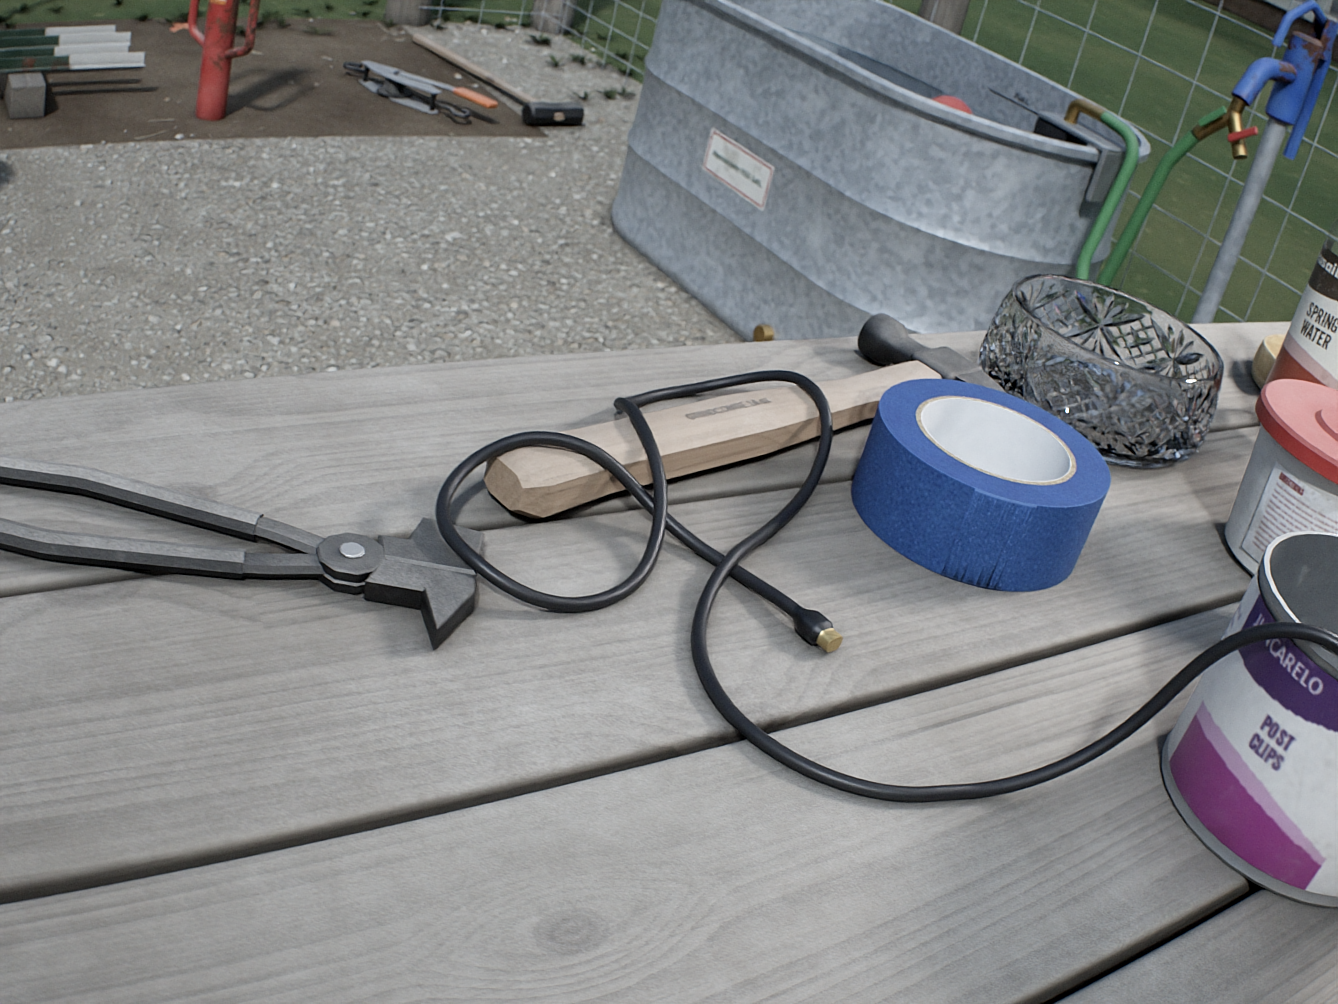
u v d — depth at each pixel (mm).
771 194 2555
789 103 2475
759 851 453
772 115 2520
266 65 3614
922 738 524
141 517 529
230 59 3085
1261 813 480
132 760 418
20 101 2904
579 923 409
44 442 556
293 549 527
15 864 369
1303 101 1954
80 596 478
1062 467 663
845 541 636
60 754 411
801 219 2493
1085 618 627
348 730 456
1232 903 498
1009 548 617
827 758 502
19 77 2935
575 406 689
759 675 536
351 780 437
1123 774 531
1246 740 483
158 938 363
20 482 520
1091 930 452
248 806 416
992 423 691
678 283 2844
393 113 3443
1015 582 629
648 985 394
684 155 2771
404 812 436
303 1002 358
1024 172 2227
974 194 2255
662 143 2831
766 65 2514
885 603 599
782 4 3122
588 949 401
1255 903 480
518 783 458
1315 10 1876
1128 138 2191
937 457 621
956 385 696
